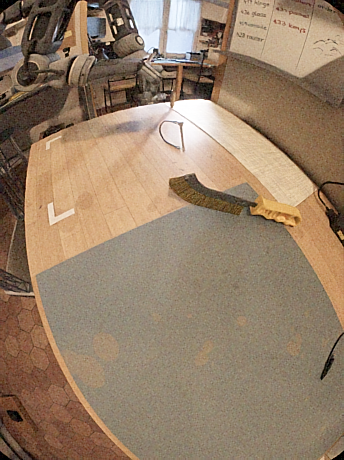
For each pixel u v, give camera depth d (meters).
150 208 0.289
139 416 0.134
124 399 0.147
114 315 0.204
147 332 0.197
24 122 1.163
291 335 0.197
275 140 0.452
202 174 0.339
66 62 0.130
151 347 0.188
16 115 1.026
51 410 0.487
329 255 0.273
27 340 0.717
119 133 0.400
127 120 0.440
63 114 1.411
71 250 0.243
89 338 0.184
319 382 0.143
